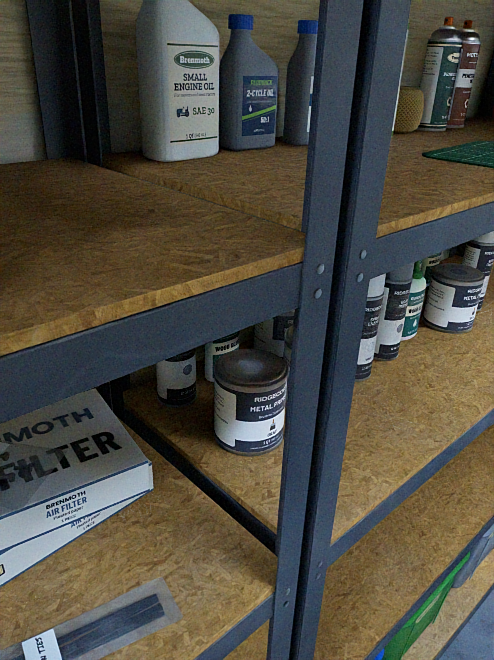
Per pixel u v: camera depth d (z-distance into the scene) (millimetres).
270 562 639
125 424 862
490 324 1236
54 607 578
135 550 647
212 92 726
